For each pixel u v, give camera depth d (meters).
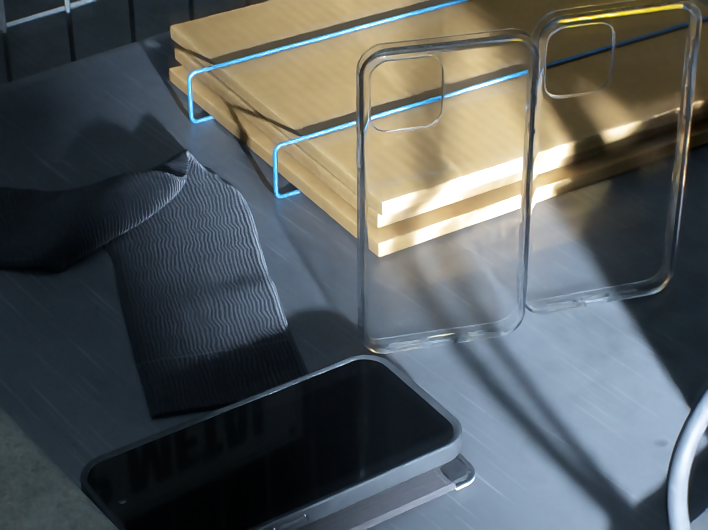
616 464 0.731
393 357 0.796
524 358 0.795
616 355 0.796
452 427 0.727
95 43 1.248
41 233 0.873
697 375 0.783
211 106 0.985
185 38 1.011
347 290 0.843
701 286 0.844
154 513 0.682
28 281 0.851
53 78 1.036
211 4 1.302
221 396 0.767
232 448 0.716
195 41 1.007
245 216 0.895
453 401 0.768
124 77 1.036
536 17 1.031
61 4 1.305
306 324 0.819
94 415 0.761
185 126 0.984
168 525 0.676
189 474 0.702
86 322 0.821
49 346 0.805
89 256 0.870
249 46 1.001
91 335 0.812
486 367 0.789
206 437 0.722
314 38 1.003
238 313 0.820
